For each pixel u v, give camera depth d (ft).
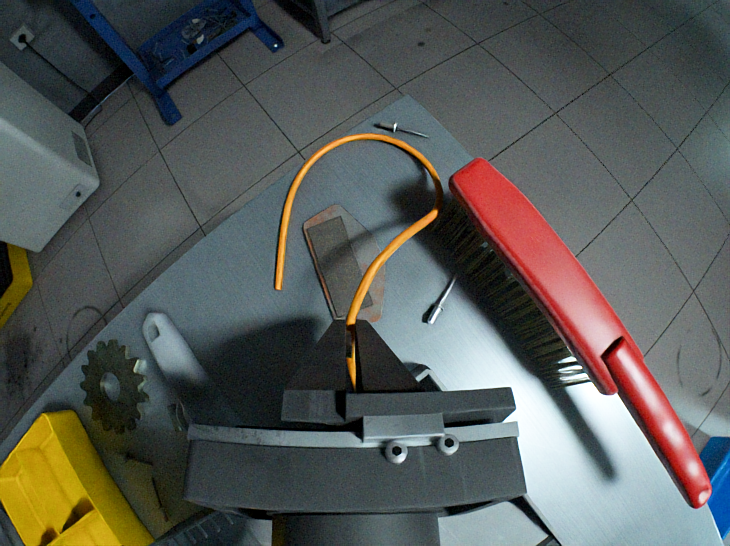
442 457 0.305
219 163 4.171
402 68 4.255
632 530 0.649
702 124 3.856
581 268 0.605
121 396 0.795
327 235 0.836
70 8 2.958
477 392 0.336
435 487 0.286
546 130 3.959
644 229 3.641
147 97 4.540
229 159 4.169
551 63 4.159
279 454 0.299
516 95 4.079
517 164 3.897
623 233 3.655
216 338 0.828
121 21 3.751
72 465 0.663
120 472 0.775
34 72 3.266
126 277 3.989
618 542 0.647
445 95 4.132
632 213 3.690
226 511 0.343
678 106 3.933
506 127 3.996
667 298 3.463
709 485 0.451
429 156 0.877
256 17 4.370
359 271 0.815
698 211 3.620
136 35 4.144
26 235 3.637
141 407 0.805
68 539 0.638
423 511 0.306
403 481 0.289
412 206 0.855
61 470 0.769
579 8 4.378
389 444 0.304
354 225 0.843
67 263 4.117
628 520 0.658
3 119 2.340
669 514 0.642
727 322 3.309
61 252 4.163
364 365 0.420
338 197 0.872
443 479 0.291
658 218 3.652
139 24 4.017
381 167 0.879
